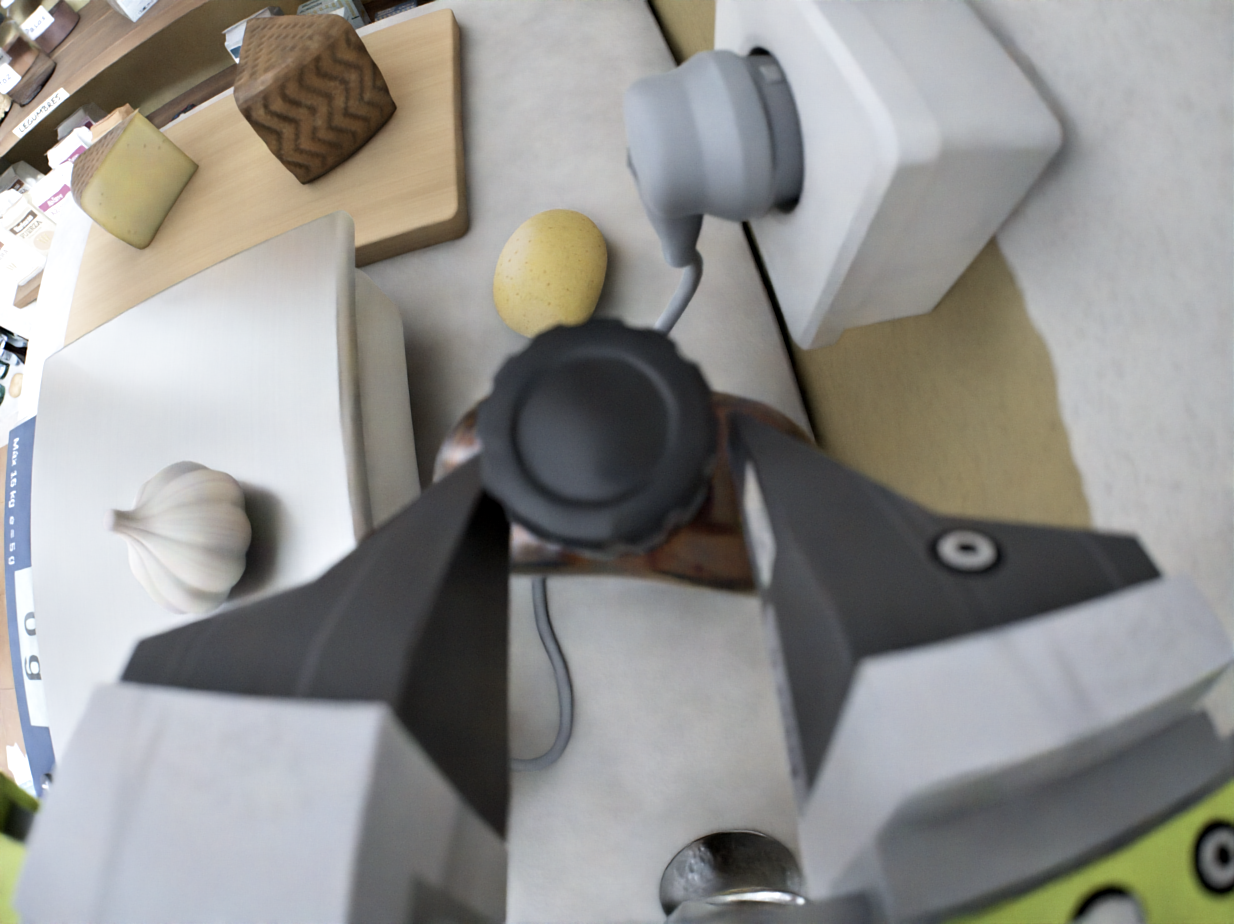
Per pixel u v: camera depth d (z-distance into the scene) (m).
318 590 0.060
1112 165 0.073
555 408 0.076
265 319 0.219
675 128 0.108
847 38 0.078
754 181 0.113
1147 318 0.077
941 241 0.109
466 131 0.351
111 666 0.191
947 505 0.178
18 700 0.213
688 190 0.117
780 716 0.072
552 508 0.074
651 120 0.108
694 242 0.157
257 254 0.228
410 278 0.328
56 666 0.193
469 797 0.056
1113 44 0.060
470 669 0.065
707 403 0.076
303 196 0.327
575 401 0.076
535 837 0.255
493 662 0.074
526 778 0.262
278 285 0.222
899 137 0.074
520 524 0.076
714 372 0.300
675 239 0.152
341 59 0.264
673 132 0.108
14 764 1.125
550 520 0.074
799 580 0.059
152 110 0.976
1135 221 0.073
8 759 1.130
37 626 0.199
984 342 0.136
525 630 0.279
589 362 0.078
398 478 0.250
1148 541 0.086
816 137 0.098
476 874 0.052
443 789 0.050
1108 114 0.069
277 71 0.242
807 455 0.079
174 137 0.366
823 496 0.067
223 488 0.179
